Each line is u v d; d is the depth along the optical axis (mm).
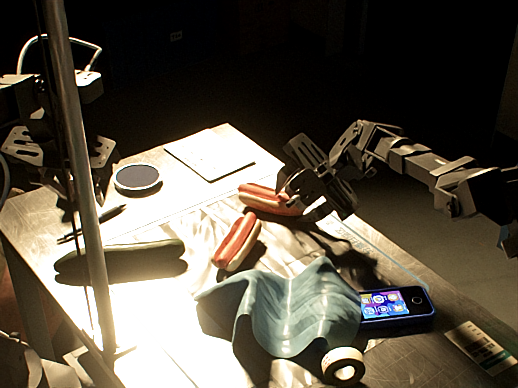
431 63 3513
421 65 3493
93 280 987
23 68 3348
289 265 1196
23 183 2662
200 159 1421
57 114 907
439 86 3335
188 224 1270
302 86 3295
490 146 2941
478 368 1041
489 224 2558
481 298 2269
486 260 2409
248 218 1221
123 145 2876
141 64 3222
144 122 3015
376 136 1083
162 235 1245
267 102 3174
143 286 1149
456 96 3266
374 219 2560
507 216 802
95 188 975
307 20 3544
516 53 2687
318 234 1260
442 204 869
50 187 1022
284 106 3151
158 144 2890
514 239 799
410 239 2481
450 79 3391
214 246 1227
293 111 3121
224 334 1076
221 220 1282
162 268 1183
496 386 1016
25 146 972
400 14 3957
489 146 2952
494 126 2888
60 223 1264
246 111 3109
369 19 3893
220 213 1297
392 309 1100
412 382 1017
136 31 3113
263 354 1047
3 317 1812
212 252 1215
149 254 1163
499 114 2848
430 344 1073
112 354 1032
